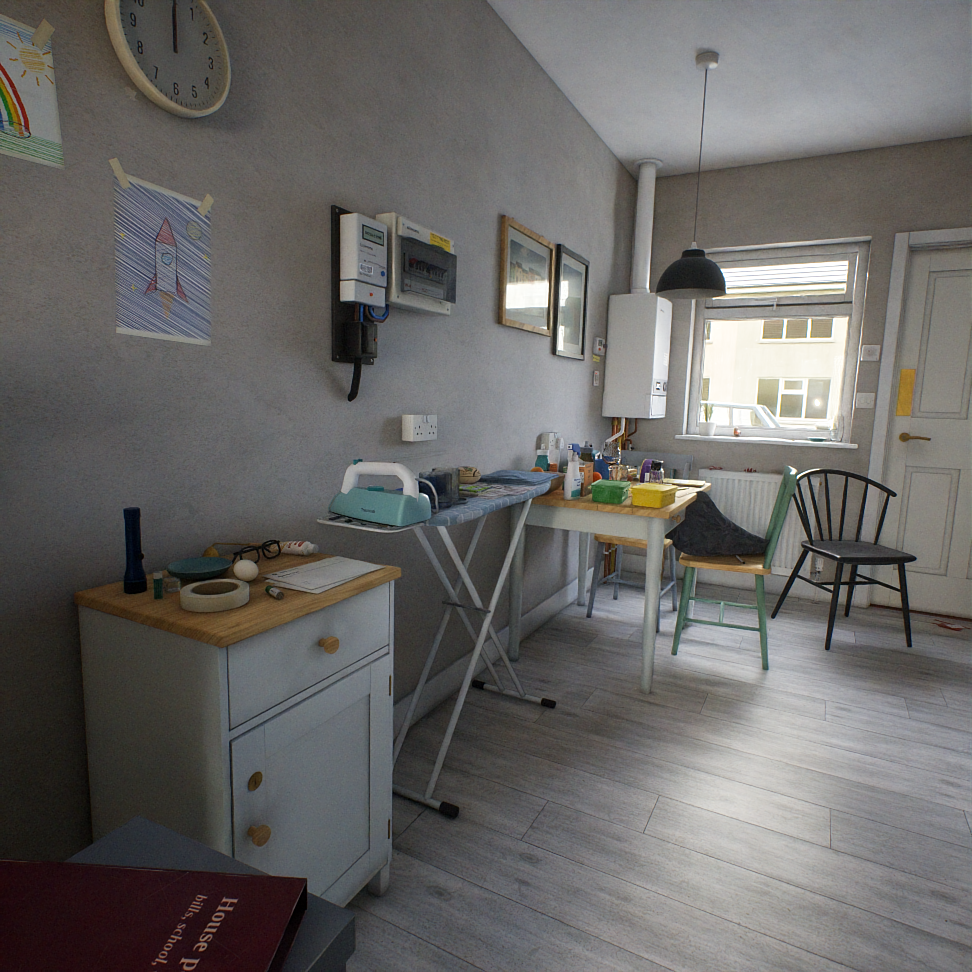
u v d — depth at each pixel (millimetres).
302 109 1549
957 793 1923
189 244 1313
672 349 4046
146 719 1096
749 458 3901
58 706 1164
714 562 2826
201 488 1392
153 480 1290
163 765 1087
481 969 1286
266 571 1321
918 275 3466
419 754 2048
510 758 2040
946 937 1396
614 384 3782
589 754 2077
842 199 3528
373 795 1387
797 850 1656
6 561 1067
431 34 1985
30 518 1094
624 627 3253
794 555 3749
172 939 531
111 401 1199
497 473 2377
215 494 1426
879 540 3688
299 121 1544
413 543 2154
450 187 2158
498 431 2644
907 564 3641
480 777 1934
